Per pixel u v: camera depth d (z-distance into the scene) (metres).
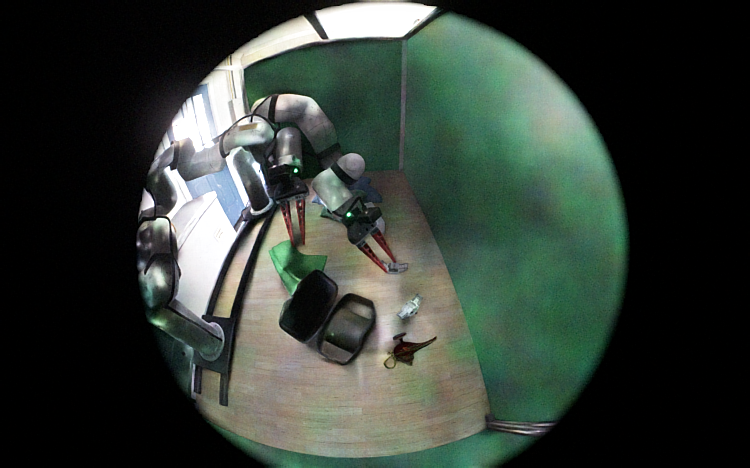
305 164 0.946
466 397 0.318
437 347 0.413
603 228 0.097
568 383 0.114
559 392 0.124
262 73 0.497
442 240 0.595
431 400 0.323
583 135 0.092
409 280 0.549
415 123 0.677
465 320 0.457
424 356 0.399
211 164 0.321
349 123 0.818
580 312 0.128
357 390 0.344
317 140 0.450
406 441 0.256
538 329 0.202
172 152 0.205
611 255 0.088
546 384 0.155
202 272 0.922
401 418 0.297
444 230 0.570
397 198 0.841
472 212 0.394
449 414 0.294
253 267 0.577
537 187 0.195
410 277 0.557
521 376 0.218
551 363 0.160
